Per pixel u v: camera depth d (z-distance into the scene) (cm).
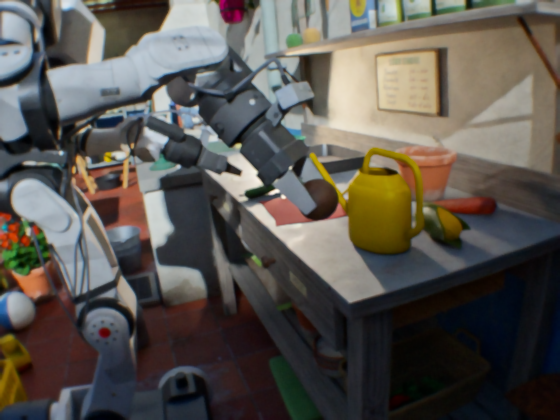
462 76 108.5
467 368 118.7
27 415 101.6
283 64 224.2
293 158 55.3
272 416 145.1
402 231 74.6
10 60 42.7
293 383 158.6
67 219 87.3
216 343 192.4
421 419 98.4
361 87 159.3
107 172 640.2
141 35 669.9
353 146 163.2
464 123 111.7
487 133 104.2
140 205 436.0
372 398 73.4
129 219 391.7
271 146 55.3
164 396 132.7
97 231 102.2
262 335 196.0
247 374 169.4
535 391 81.6
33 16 56.6
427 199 103.5
